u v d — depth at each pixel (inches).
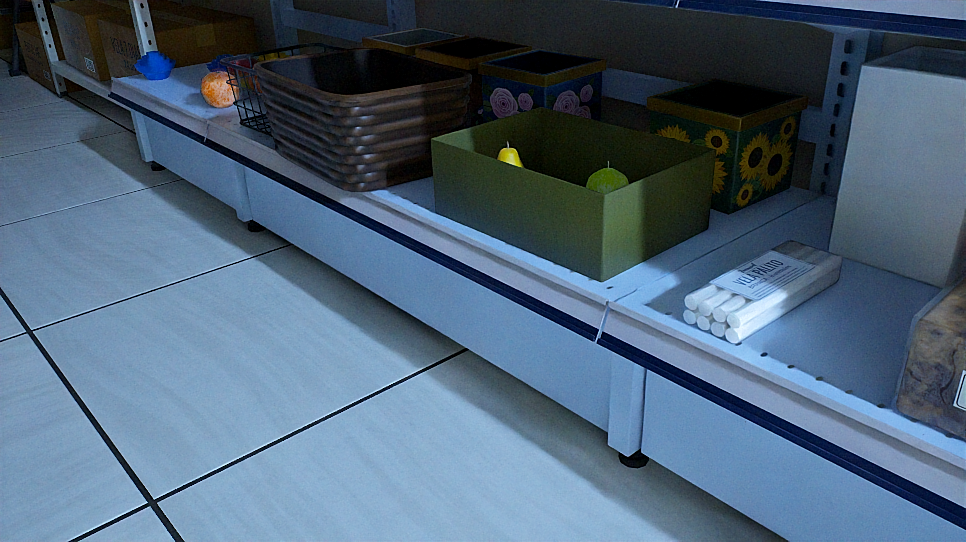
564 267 33.07
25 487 34.96
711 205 38.01
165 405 40.11
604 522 31.94
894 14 22.13
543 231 33.26
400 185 42.48
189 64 76.13
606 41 49.33
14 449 37.36
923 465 22.25
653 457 33.39
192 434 37.93
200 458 36.33
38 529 32.64
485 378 41.31
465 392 40.25
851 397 24.43
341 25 68.26
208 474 35.38
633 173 38.16
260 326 46.91
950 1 21.17
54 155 78.31
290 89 42.12
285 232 54.86
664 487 33.62
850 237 32.47
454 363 42.67
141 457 36.53
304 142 43.14
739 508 30.56
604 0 48.43
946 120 28.30
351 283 51.49
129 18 81.03
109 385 41.89
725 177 36.88
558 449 36.05
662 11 45.55
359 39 66.84
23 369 43.56
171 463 36.08
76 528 32.61
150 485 34.81
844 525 27.09
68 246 58.30
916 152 29.43
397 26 61.91
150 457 36.51
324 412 39.15
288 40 76.99
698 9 26.38
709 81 41.25
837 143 38.07
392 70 48.87
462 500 33.33
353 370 42.40
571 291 31.49
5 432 38.55
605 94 48.29
